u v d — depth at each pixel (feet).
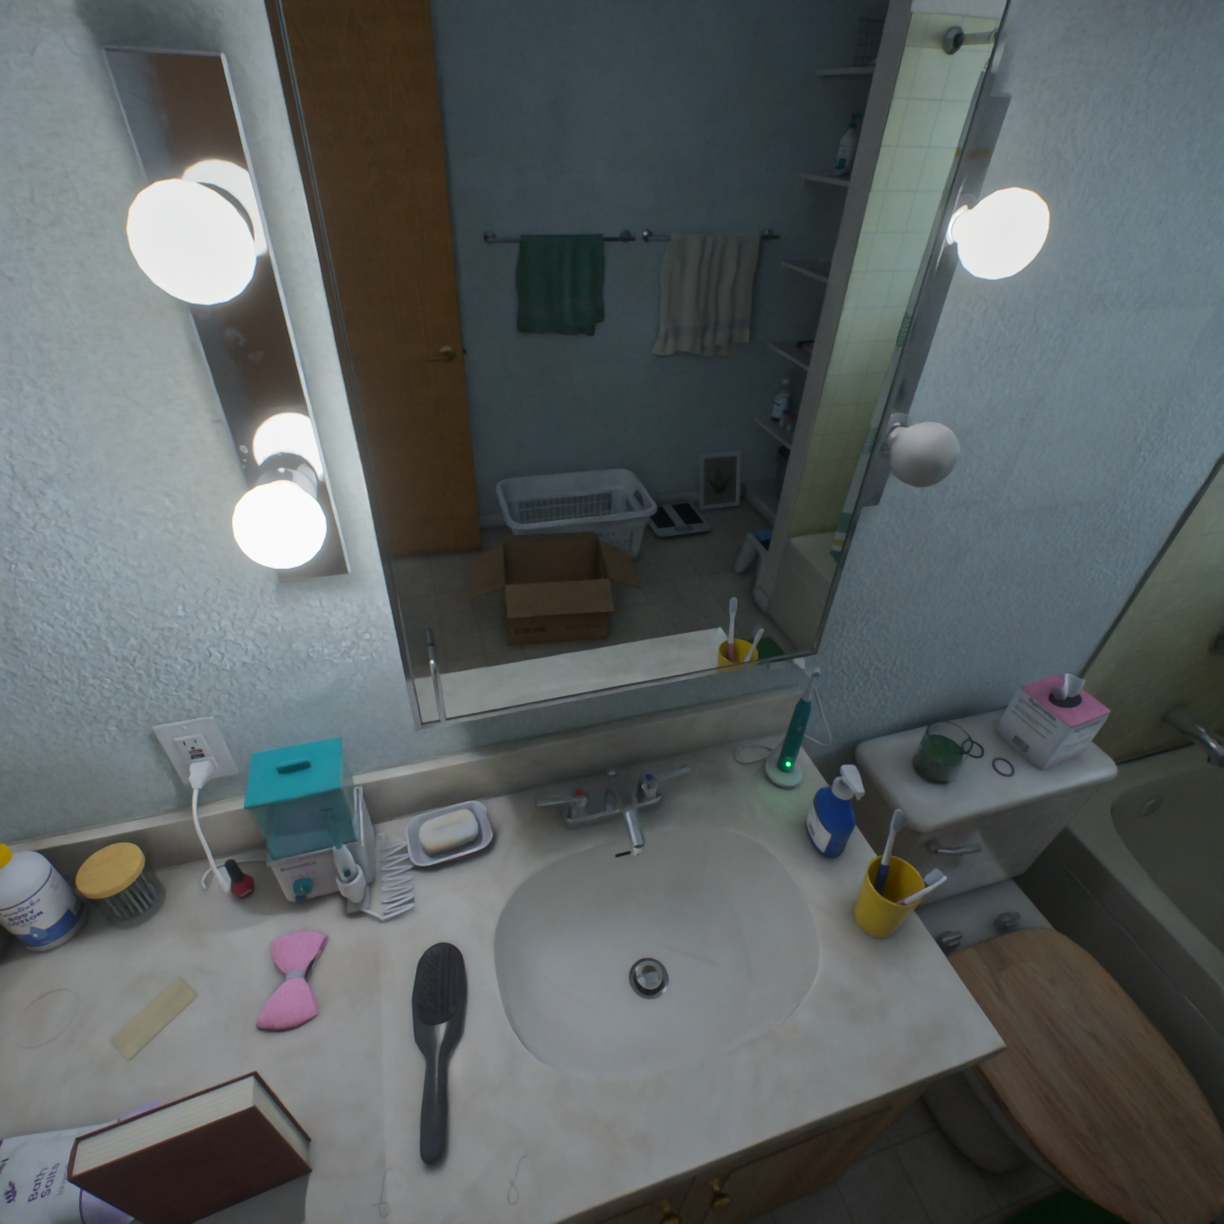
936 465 2.478
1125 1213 3.358
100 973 2.776
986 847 4.365
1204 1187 3.436
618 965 3.358
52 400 1.953
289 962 2.776
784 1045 2.648
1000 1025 4.010
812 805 3.346
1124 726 5.451
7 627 2.316
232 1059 2.546
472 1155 2.340
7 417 1.946
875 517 3.222
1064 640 4.417
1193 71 2.354
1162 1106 3.705
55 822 2.888
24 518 2.122
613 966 3.353
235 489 2.259
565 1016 3.140
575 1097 2.486
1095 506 3.663
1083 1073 3.819
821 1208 4.392
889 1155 4.627
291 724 2.941
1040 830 4.464
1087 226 2.603
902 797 3.959
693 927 3.512
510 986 3.041
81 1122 2.377
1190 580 4.374
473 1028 2.659
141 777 2.877
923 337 2.575
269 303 1.881
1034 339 2.858
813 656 3.736
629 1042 3.074
